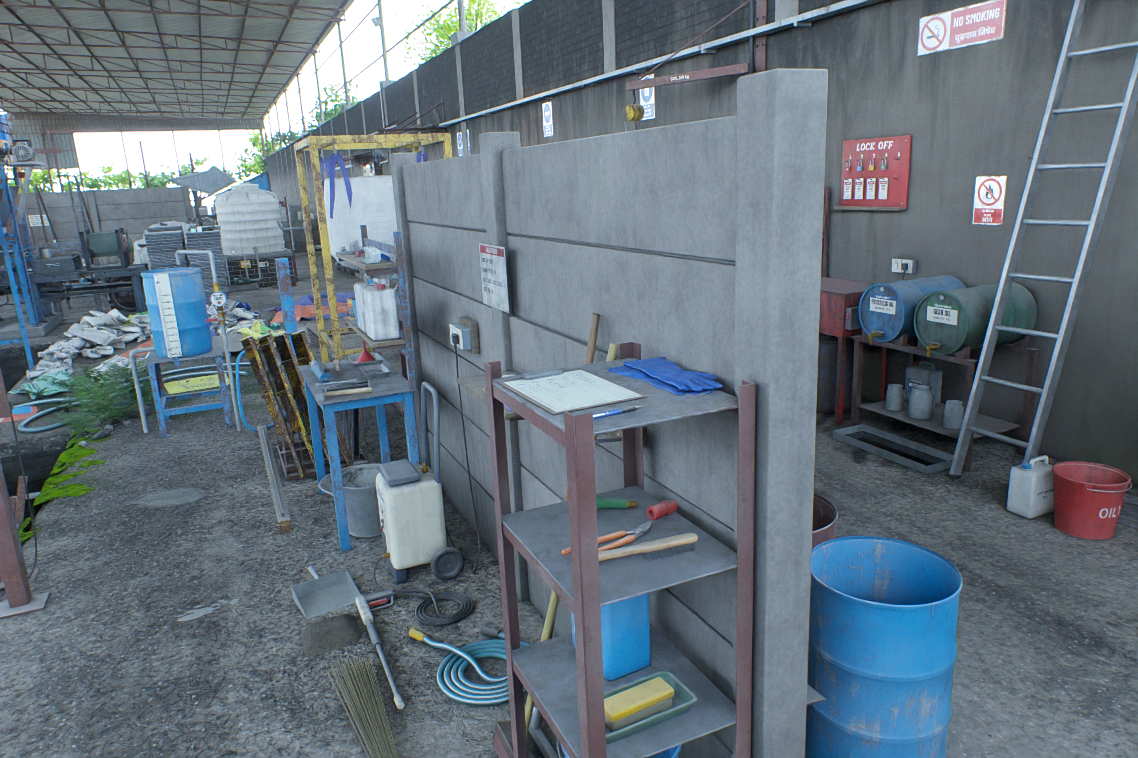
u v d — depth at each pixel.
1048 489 3.769
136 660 2.972
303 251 22.074
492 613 3.172
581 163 2.229
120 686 2.819
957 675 2.658
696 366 1.833
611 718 1.691
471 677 2.770
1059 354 3.831
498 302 2.952
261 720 2.600
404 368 6.756
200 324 5.725
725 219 1.644
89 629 3.203
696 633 2.002
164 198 17.000
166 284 5.472
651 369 1.797
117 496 4.617
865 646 2.026
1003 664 2.704
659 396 1.631
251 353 4.921
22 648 3.092
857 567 2.365
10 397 7.105
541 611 3.133
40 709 2.715
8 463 5.862
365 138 6.470
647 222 1.940
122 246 11.293
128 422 6.051
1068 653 2.748
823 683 2.151
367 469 4.101
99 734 2.573
